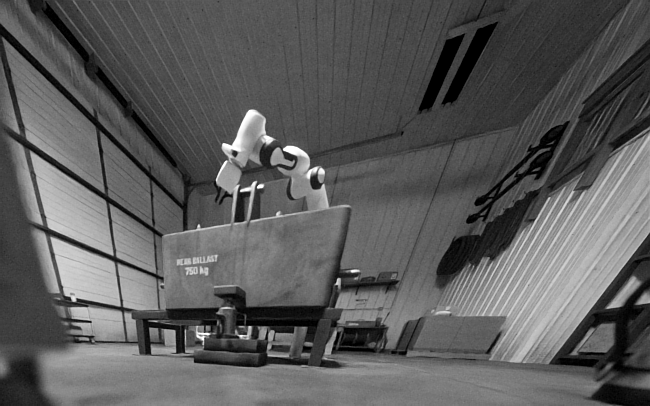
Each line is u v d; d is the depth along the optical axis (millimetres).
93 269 4297
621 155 2315
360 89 3746
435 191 4924
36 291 153
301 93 3853
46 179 3345
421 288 5663
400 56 3314
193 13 2962
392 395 537
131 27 3117
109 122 3983
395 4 2816
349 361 1759
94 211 4057
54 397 403
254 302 1089
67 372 685
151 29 3131
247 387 564
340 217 848
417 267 5549
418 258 5477
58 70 3216
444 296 5332
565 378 1107
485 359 3268
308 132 4553
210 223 6911
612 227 2248
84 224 3959
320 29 3065
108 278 4617
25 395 169
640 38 2492
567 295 2529
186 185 5917
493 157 4488
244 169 5591
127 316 5278
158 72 3631
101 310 4646
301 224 900
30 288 149
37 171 3232
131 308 5324
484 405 473
